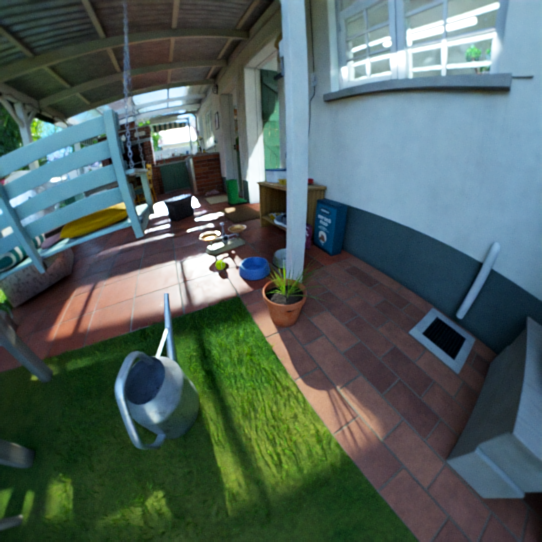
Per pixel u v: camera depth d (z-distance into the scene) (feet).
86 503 0.629
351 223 4.175
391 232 3.305
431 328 2.433
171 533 0.657
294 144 2.146
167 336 1.992
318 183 4.722
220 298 3.293
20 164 1.004
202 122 13.534
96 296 3.377
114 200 2.143
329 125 3.623
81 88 3.708
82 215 1.973
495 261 1.685
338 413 1.668
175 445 1.383
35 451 0.785
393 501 0.822
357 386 1.897
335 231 4.063
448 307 2.557
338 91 2.832
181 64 5.315
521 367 0.847
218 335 2.621
